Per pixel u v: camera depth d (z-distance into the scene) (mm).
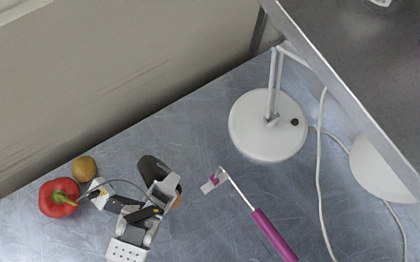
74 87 939
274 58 871
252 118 1074
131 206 745
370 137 555
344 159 1073
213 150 1066
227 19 1064
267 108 1008
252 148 1052
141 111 1208
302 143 1066
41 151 1081
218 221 1012
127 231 693
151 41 959
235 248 995
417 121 537
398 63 561
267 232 871
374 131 542
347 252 1003
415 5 591
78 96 975
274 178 1050
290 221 1019
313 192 1044
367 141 695
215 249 992
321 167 1064
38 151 1073
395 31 576
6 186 1127
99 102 1046
